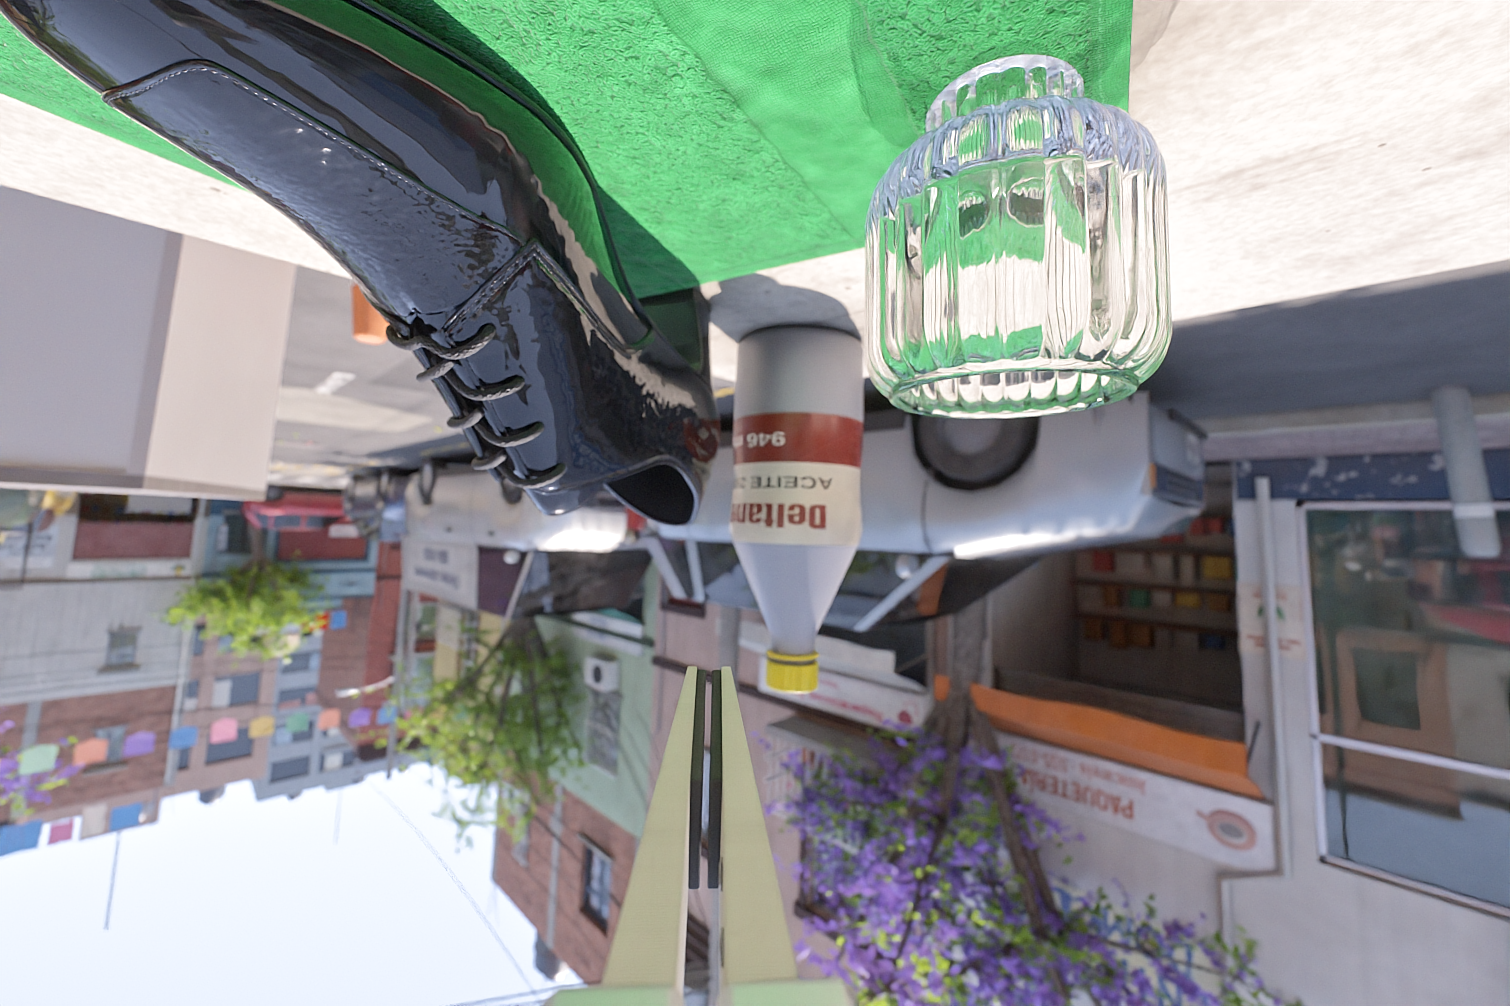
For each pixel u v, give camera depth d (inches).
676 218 8.54
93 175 8.21
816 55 5.51
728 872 2.98
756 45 5.42
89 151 7.65
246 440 39.52
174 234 29.15
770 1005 2.24
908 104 6.11
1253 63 5.64
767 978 2.48
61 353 27.37
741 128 6.56
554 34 5.36
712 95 6.07
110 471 27.76
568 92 6.09
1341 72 5.72
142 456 27.99
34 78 6.13
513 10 5.12
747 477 13.42
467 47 5.55
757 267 10.08
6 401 26.48
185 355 30.56
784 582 13.05
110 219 28.47
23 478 26.24
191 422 31.86
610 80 5.90
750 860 3.06
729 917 2.75
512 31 5.35
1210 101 6.15
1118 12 4.96
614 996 2.25
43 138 7.41
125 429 28.10
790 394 13.02
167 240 29.02
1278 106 6.19
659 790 3.52
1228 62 5.64
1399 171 7.20
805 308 12.36
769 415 13.11
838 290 11.37
